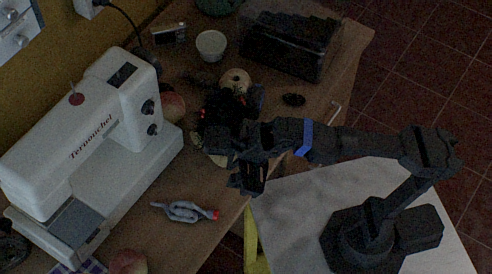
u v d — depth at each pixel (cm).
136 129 138.1
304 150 112.8
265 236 160.5
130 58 133.3
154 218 145.5
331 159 113.8
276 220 162.9
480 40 275.9
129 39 182.1
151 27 176.9
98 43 170.0
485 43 275.0
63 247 133.4
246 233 186.5
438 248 159.0
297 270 155.7
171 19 178.5
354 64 182.4
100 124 126.9
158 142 147.6
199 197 148.4
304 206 165.1
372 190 167.8
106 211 138.0
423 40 275.7
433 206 159.3
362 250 149.8
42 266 139.1
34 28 117.9
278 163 156.3
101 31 168.5
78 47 163.3
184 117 160.6
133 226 144.4
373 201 146.7
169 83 166.4
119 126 138.6
